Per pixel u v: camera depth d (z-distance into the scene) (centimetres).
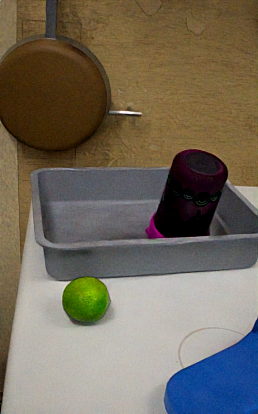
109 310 49.6
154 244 52.2
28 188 102.5
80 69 82.9
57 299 50.5
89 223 66.4
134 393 39.5
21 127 89.2
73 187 70.8
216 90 97.6
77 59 82.2
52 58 81.9
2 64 83.4
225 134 102.8
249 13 90.7
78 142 91.0
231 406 36.2
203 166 53.1
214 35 91.9
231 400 36.8
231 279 57.2
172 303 51.8
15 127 89.2
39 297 50.4
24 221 106.3
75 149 99.8
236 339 47.1
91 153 100.7
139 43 90.8
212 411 35.6
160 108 97.9
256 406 36.5
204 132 101.9
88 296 44.8
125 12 87.5
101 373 41.3
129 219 68.7
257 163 107.4
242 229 64.7
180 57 93.2
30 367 41.0
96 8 86.5
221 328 48.5
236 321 49.8
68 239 61.8
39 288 51.9
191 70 94.8
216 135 102.6
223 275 57.9
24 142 91.1
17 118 88.2
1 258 114.6
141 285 54.4
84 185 71.1
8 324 125.0
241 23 91.4
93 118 88.0
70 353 43.2
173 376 38.9
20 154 98.5
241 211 65.3
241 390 37.9
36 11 85.2
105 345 44.7
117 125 98.4
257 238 55.6
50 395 38.3
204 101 98.5
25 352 42.6
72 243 50.4
